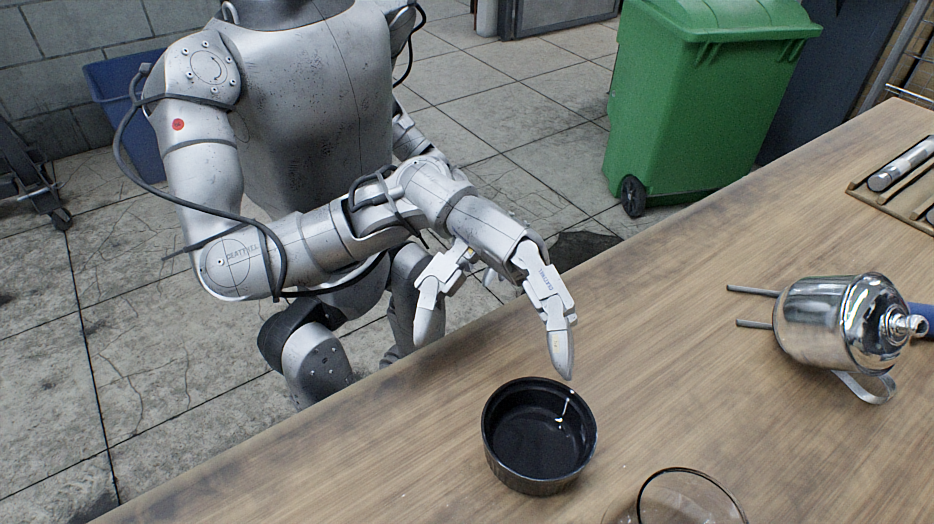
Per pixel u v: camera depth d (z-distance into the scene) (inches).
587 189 89.90
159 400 57.97
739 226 25.69
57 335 64.50
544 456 16.43
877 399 18.04
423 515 15.27
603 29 150.68
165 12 92.05
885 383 17.34
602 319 21.05
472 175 92.57
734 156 77.51
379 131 25.97
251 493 15.65
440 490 15.83
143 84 93.15
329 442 16.94
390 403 18.06
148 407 57.28
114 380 59.78
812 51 81.45
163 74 18.13
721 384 18.80
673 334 20.51
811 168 29.85
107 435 54.65
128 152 84.05
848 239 25.08
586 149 99.86
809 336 17.62
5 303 68.33
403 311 36.42
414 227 18.77
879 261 23.91
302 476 16.08
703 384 18.79
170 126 18.15
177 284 71.52
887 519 15.23
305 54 21.01
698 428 17.48
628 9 75.84
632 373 19.12
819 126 84.90
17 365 60.99
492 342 20.11
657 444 17.04
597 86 121.25
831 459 16.66
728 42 64.58
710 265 23.54
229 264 17.73
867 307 16.38
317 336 30.02
